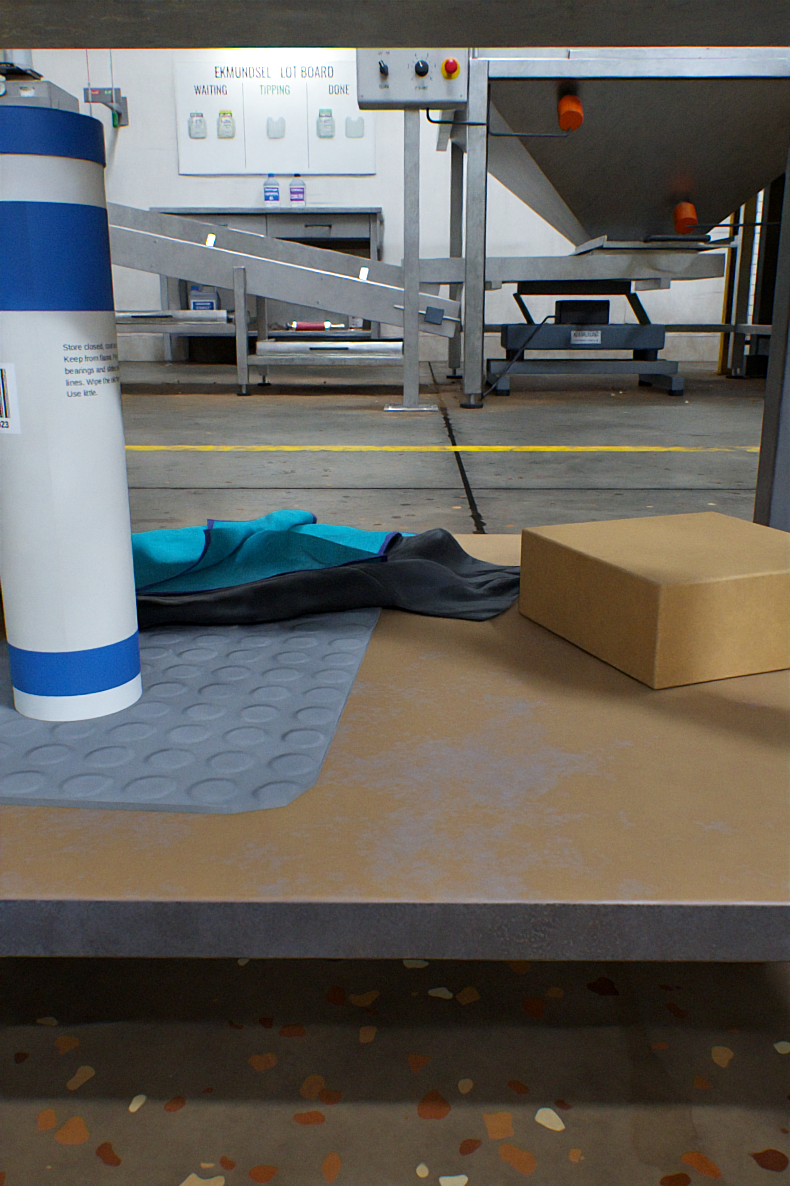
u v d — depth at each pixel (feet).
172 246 12.648
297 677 1.523
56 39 2.176
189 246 12.645
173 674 1.536
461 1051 1.509
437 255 21.234
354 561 1.931
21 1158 1.319
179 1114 1.391
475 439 8.639
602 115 11.162
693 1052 1.507
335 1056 1.499
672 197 12.135
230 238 12.762
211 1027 1.560
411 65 10.061
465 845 1.065
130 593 1.393
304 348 12.887
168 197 20.993
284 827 1.102
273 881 0.998
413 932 0.978
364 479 6.602
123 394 13.251
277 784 1.180
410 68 10.069
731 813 1.133
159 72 20.363
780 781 1.209
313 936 0.981
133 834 1.088
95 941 0.985
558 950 0.981
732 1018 1.579
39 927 0.982
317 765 1.229
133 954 0.988
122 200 21.020
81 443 1.281
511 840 1.075
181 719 1.367
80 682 1.352
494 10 1.966
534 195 13.405
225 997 1.628
